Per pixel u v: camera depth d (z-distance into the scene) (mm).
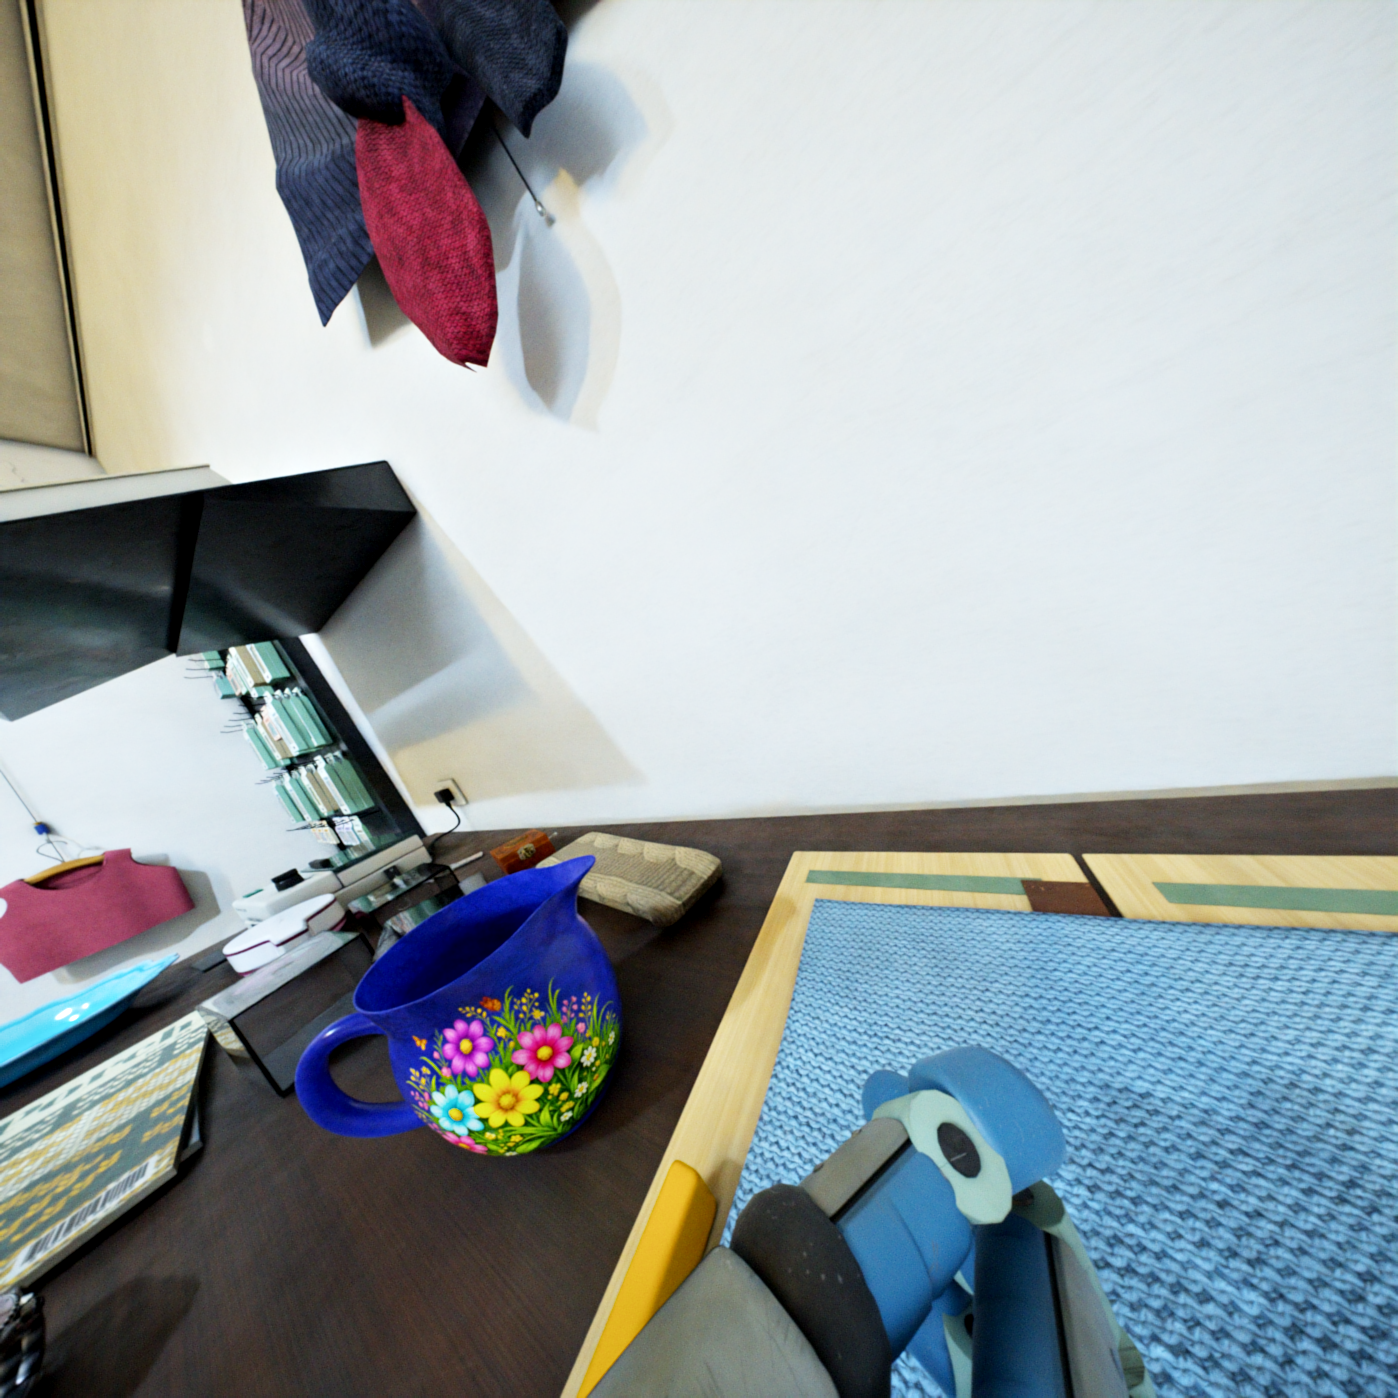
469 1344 122
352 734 1037
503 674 652
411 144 314
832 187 273
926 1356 68
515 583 564
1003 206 240
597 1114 177
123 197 728
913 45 236
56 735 1117
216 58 505
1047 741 320
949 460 291
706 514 394
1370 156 183
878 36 241
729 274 318
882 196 263
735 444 359
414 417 550
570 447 444
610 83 314
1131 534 260
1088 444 256
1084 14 206
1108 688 291
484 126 372
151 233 723
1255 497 231
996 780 348
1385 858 173
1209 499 239
